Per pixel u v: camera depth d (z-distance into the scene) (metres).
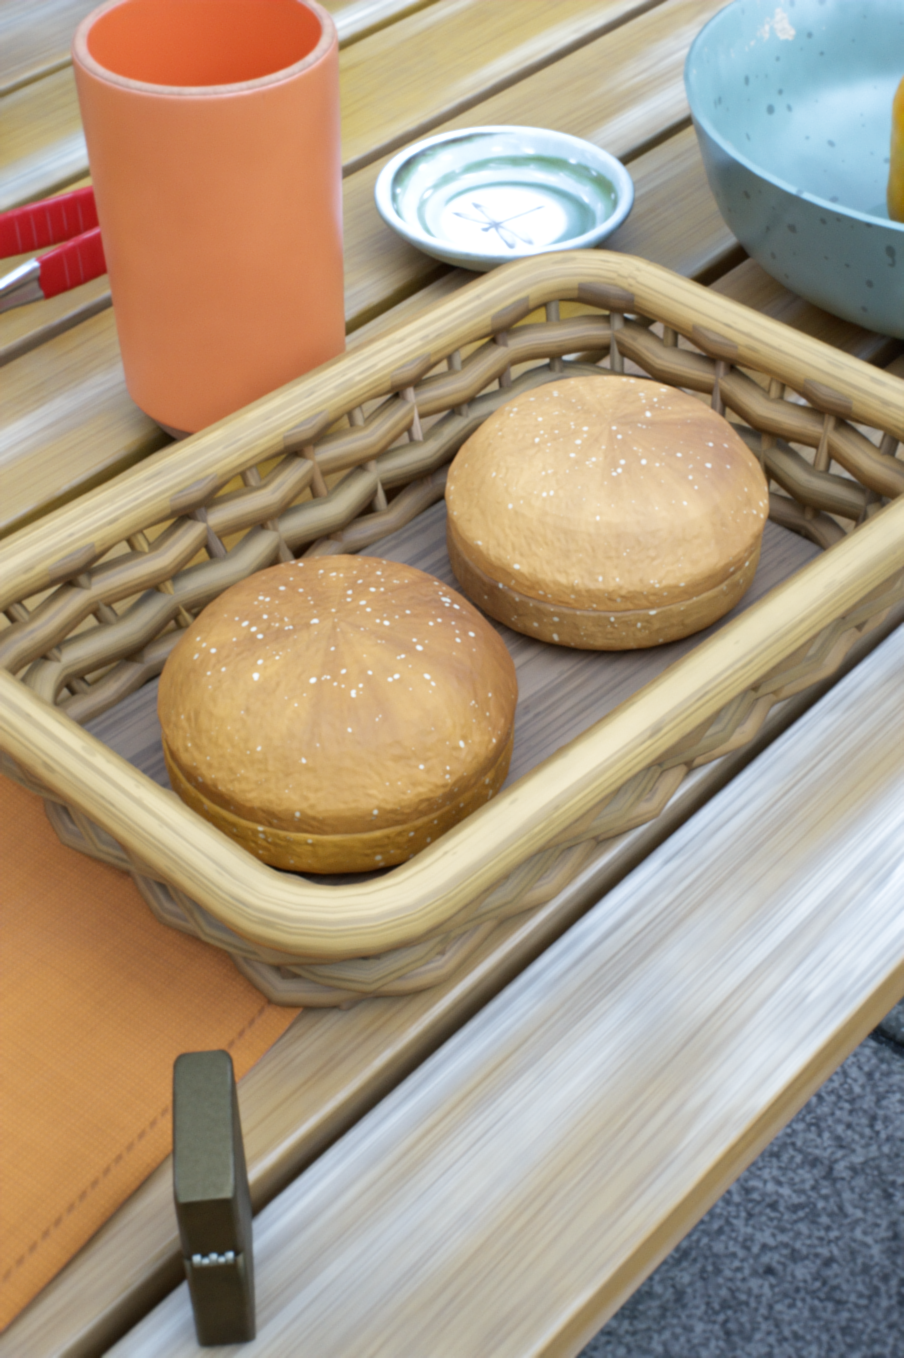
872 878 0.572
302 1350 0.468
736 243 0.817
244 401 0.694
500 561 0.612
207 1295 0.453
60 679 0.599
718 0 0.977
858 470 0.649
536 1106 0.517
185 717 0.552
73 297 0.790
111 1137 0.507
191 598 0.625
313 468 0.648
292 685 0.543
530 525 0.607
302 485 0.645
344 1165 0.504
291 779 0.536
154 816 0.505
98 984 0.542
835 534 0.665
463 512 0.624
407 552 0.663
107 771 0.516
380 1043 0.531
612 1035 0.533
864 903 0.565
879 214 0.819
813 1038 0.532
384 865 0.553
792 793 0.596
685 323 0.679
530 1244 0.488
